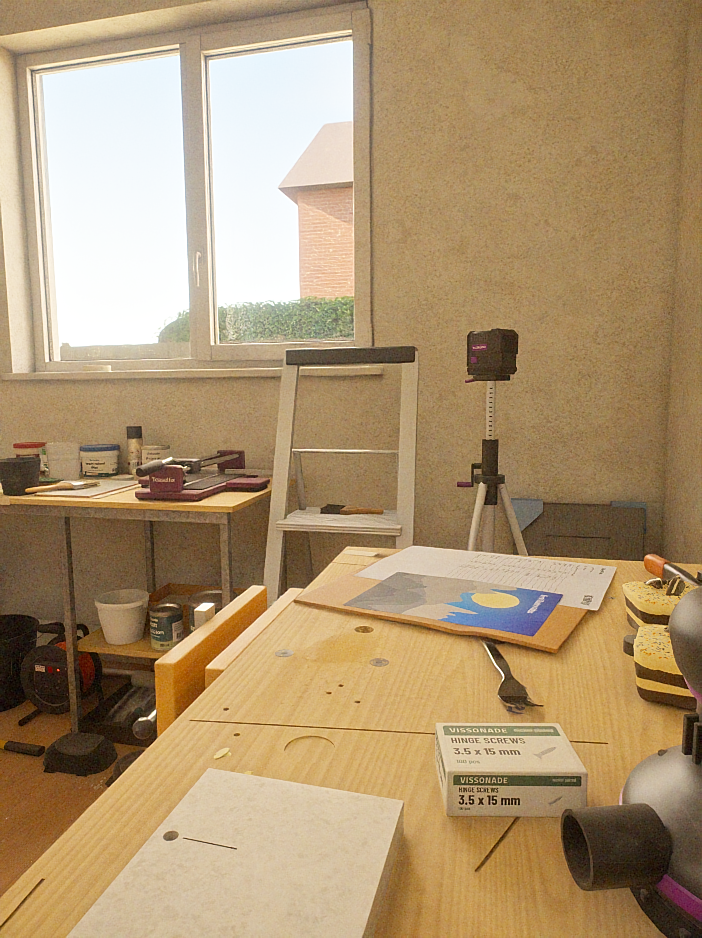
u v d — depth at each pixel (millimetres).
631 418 2096
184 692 607
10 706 2273
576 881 299
